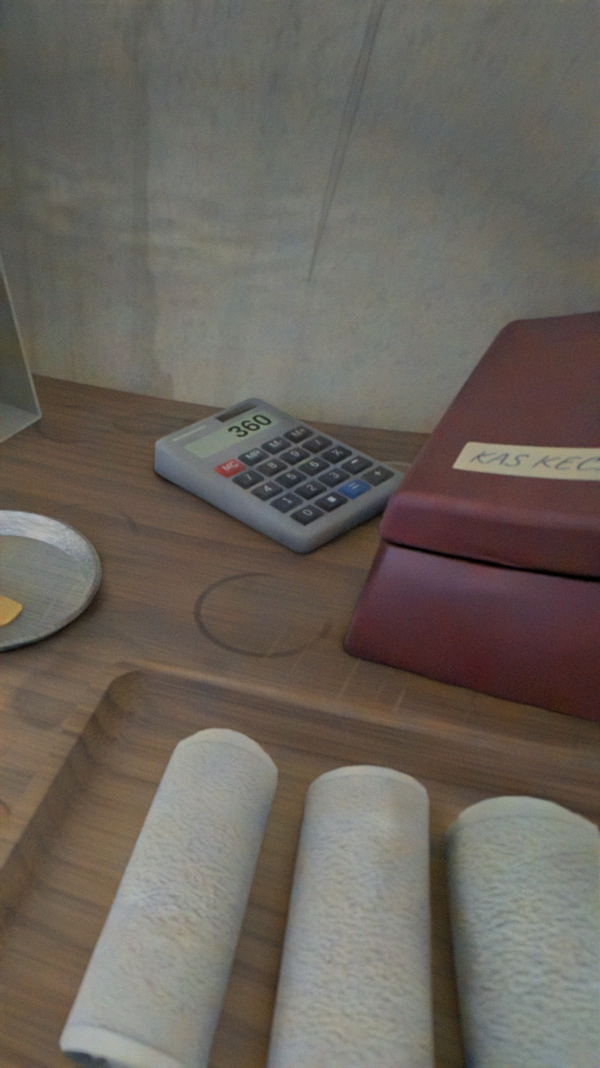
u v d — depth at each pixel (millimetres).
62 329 546
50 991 231
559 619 283
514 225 424
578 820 226
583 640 285
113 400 539
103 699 291
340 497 407
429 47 407
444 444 296
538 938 201
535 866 215
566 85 401
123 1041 184
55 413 528
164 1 434
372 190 432
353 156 429
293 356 491
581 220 418
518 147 412
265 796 247
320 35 417
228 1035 220
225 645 353
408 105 415
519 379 322
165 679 300
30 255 524
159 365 532
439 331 455
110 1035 185
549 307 436
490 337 449
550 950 198
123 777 292
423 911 214
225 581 388
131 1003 190
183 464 437
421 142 419
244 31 426
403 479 284
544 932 201
